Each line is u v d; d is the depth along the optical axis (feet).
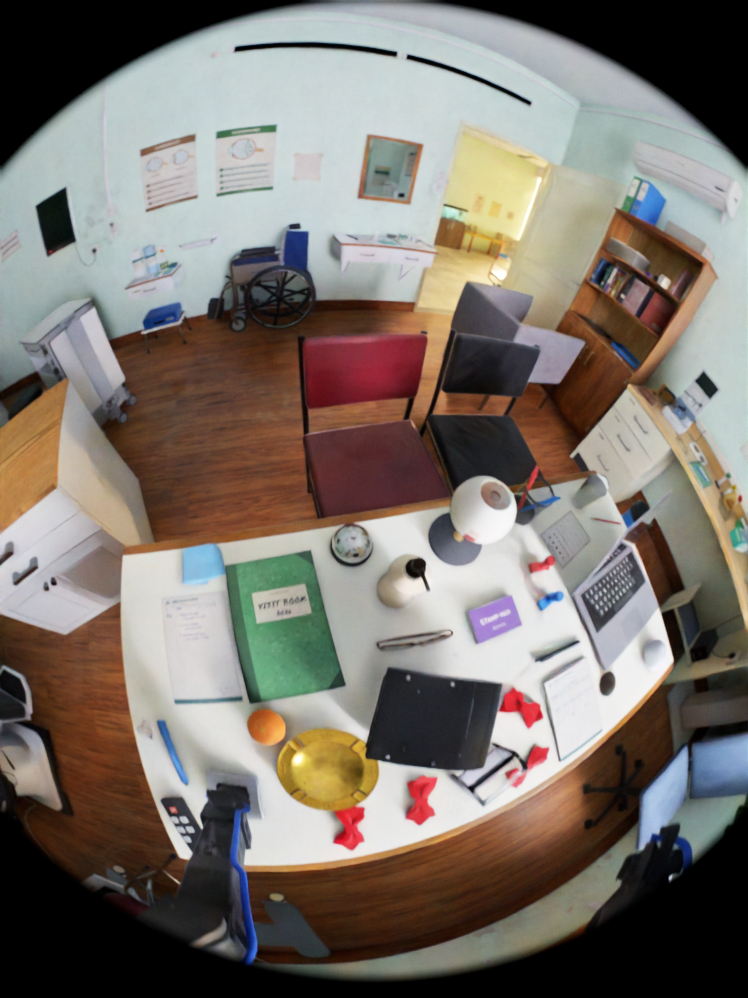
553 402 7.506
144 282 4.798
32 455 1.684
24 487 1.505
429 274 12.079
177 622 1.465
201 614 1.527
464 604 1.804
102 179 2.147
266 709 1.251
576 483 2.530
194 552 1.692
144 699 1.151
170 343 6.796
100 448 3.060
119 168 2.180
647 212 2.556
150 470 4.634
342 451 3.364
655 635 1.742
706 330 2.934
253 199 4.669
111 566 2.795
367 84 2.221
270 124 2.884
